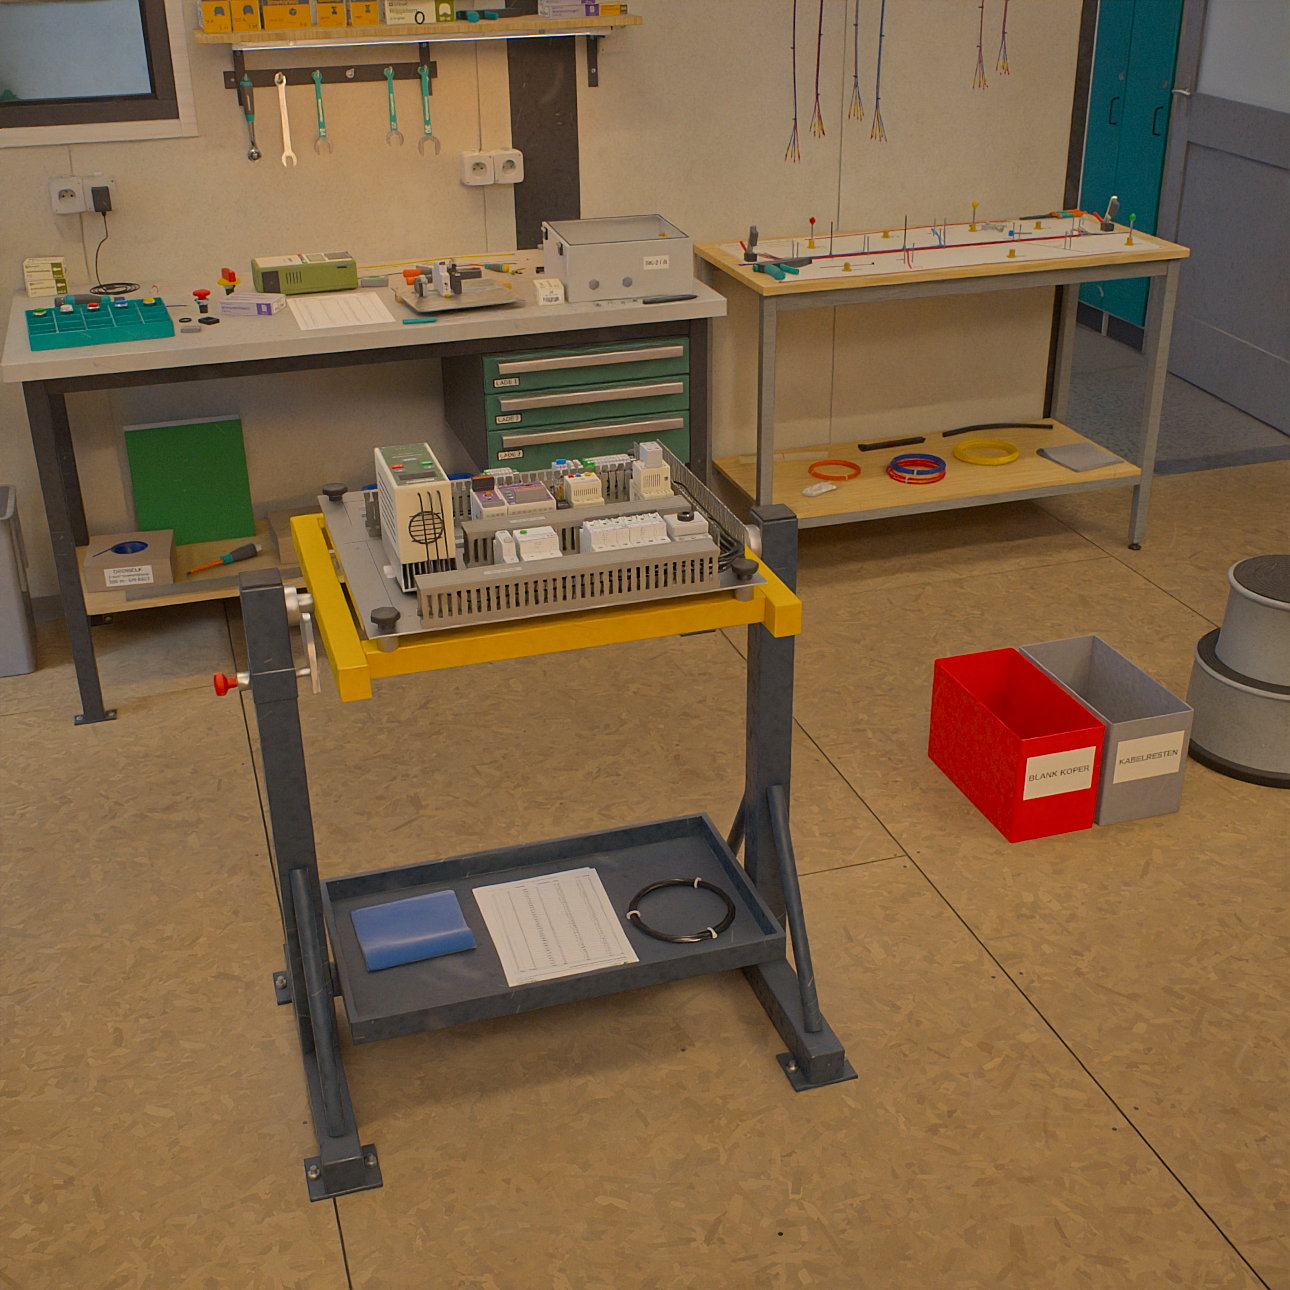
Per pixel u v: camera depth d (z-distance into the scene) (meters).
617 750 3.650
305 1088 2.656
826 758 3.617
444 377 4.247
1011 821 3.261
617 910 2.742
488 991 2.485
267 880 3.203
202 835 3.355
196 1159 2.513
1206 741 3.542
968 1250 2.326
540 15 3.992
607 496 2.529
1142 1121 2.557
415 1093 2.641
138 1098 2.640
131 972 2.942
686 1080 2.659
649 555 2.170
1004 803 3.278
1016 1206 2.400
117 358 3.427
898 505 4.358
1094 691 3.633
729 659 4.057
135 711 3.854
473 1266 2.313
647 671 4.003
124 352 3.434
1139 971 2.900
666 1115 2.585
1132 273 4.275
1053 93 4.556
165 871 3.237
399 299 3.781
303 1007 2.590
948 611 4.295
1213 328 5.898
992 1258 2.312
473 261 4.170
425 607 2.098
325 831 3.362
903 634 4.172
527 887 2.805
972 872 3.190
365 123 4.047
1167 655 4.040
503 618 2.135
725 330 4.562
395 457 2.241
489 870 2.848
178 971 2.943
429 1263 2.319
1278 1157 2.482
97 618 4.285
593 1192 2.438
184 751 3.676
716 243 4.416
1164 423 5.682
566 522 2.290
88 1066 2.712
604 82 4.178
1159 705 3.392
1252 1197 2.409
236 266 4.098
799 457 4.660
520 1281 2.287
